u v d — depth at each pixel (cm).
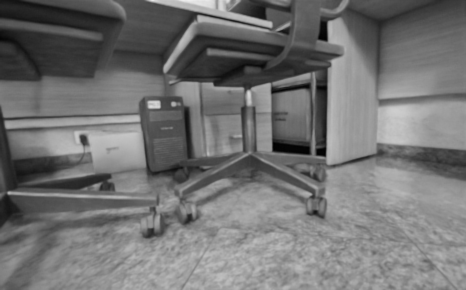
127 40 117.2
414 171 86.2
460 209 52.3
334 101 95.0
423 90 96.7
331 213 54.1
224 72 64.6
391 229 45.3
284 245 41.9
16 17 29.2
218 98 99.9
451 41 86.5
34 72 42.6
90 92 127.9
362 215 52.2
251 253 39.9
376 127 117.3
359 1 87.6
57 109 120.4
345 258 37.1
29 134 119.0
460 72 85.4
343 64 95.7
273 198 65.8
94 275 35.4
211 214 56.8
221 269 35.9
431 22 91.2
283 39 50.3
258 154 70.2
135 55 138.5
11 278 34.8
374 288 30.4
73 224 53.6
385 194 64.3
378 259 36.4
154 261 38.5
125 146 108.3
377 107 115.6
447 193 62.6
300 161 77.4
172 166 105.3
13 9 27.3
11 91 109.5
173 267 36.8
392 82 107.2
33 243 45.5
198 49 49.0
